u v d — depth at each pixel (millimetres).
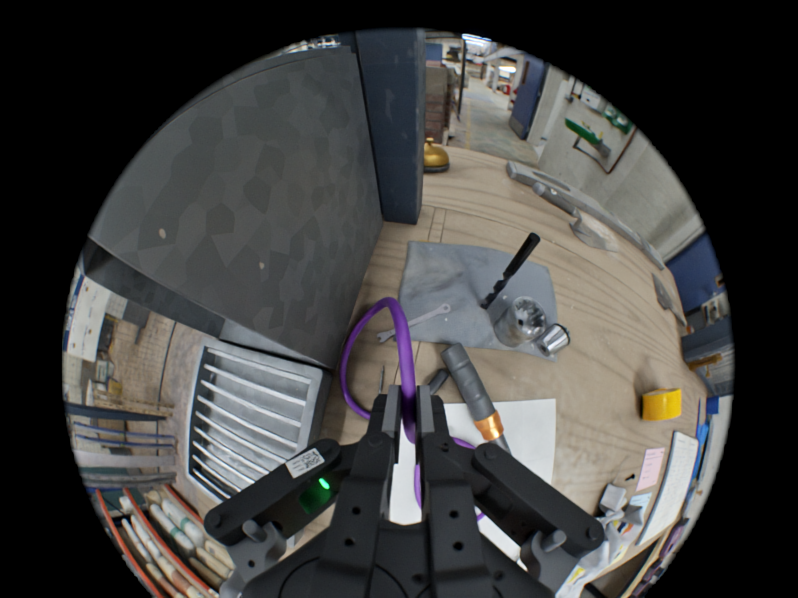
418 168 179
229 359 252
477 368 239
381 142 146
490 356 241
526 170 278
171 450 1144
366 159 153
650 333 230
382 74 58
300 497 70
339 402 240
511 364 238
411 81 66
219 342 226
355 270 228
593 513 189
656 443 192
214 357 252
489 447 69
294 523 58
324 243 147
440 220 278
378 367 245
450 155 316
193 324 205
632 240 258
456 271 260
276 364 216
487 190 290
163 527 591
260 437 232
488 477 62
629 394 217
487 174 300
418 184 206
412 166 175
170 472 1041
